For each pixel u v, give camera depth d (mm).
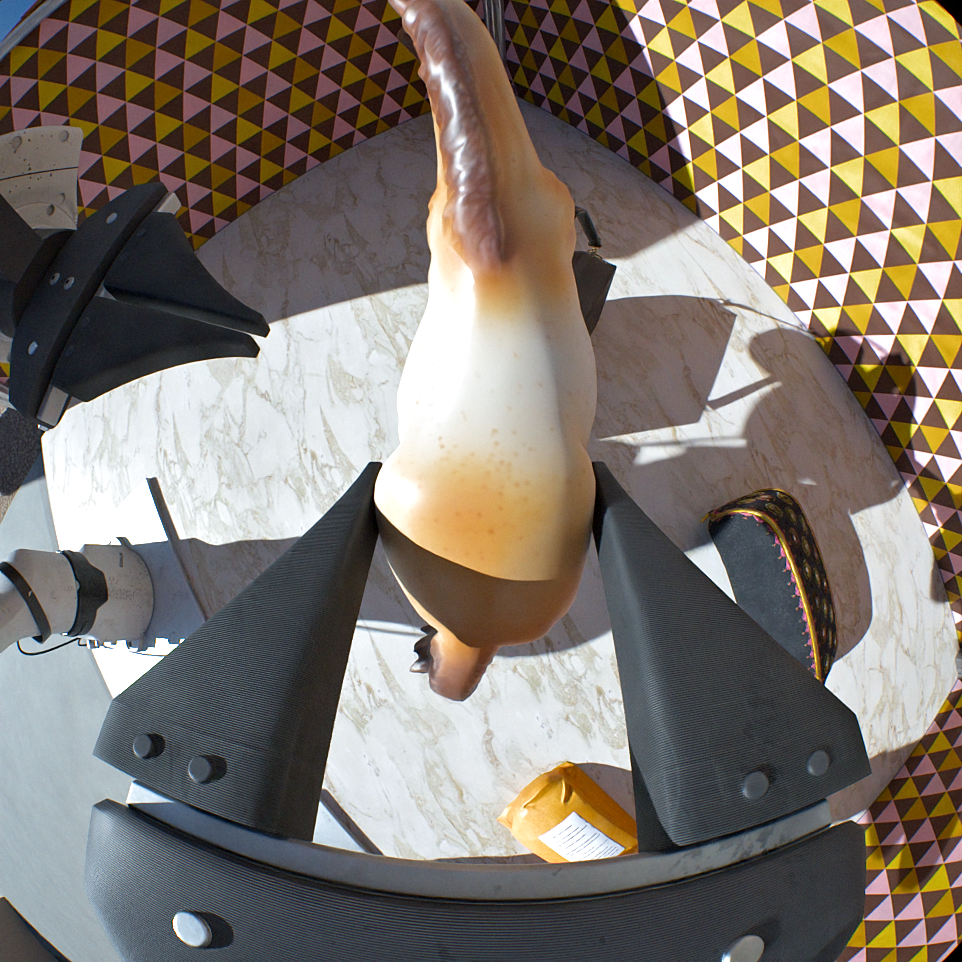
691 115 407
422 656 176
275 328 577
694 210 558
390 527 90
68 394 115
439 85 59
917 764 307
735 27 216
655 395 509
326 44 411
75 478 572
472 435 82
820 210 346
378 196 617
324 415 541
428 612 97
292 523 516
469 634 94
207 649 60
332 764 452
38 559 323
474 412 83
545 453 82
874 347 396
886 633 407
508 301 82
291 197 641
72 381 105
